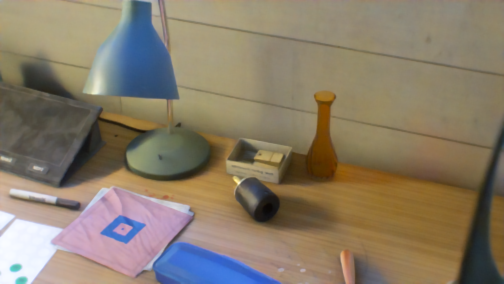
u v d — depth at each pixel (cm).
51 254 133.0
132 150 153.9
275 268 130.0
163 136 155.1
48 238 136.2
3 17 168.1
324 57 145.5
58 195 145.7
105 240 135.3
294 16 143.5
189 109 162.6
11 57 172.9
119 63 122.2
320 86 148.8
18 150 152.3
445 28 134.4
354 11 138.8
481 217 41.9
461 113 141.3
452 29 134.1
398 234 136.4
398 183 147.8
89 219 139.7
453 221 139.0
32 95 158.7
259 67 151.5
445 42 135.7
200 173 150.7
